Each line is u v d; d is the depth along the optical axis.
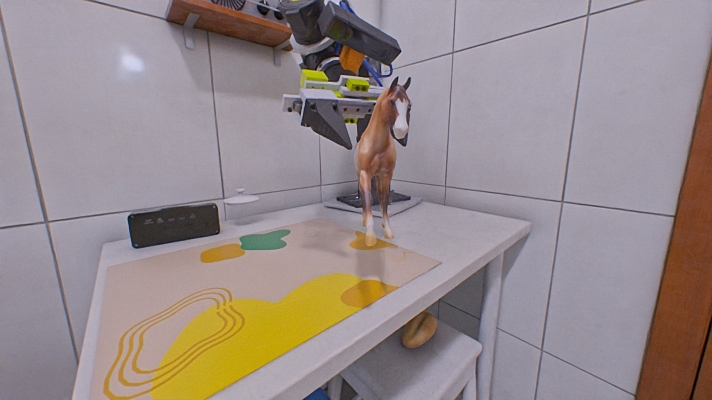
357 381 0.589
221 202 0.673
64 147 0.481
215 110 0.638
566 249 0.621
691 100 0.460
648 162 0.506
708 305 0.466
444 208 0.784
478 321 0.810
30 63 0.443
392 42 0.372
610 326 0.578
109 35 0.501
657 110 0.490
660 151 0.493
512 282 0.721
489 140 0.721
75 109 0.484
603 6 0.526
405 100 0.227
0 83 0.425
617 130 0.532
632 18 0.499
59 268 0.496
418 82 0.867
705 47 0.442
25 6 0.432
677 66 0.466
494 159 0.717
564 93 0.588
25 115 0.446
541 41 0.608
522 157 0.666
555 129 0.608
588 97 0.559
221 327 0.280
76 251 0.509
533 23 0.615
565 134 0.596
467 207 0.792
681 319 0.491
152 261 0.438
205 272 0.400
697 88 0.453
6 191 0.443
